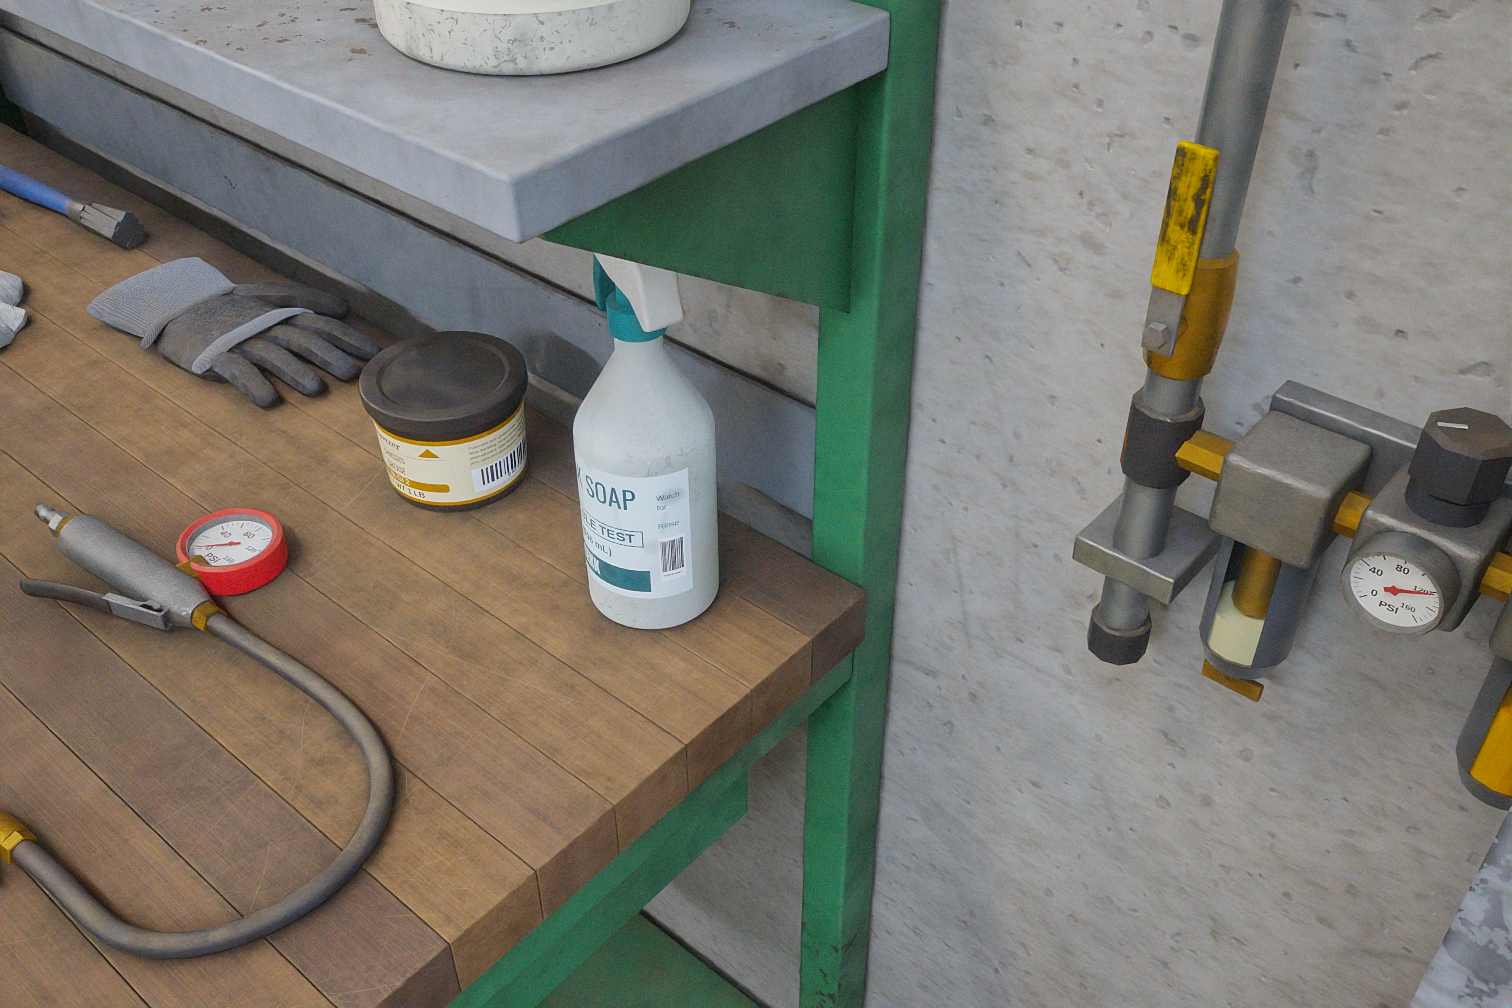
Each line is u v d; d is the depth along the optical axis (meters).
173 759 0.809
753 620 0.899
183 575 0.894
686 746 0.818
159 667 0.869
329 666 0.868
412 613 0.906
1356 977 0.869
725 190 0.676
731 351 0.979
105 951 0.709
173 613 0.881
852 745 1.027
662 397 0.804
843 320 0.817
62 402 1.102
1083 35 0.685
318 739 0.821
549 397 1.165
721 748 0.852
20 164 1.449
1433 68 0.587
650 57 0.641
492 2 0.597
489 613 0.907
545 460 1.037
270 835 0.766
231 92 0.653
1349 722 0.778
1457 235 0.613
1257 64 0.580
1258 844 0.869
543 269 1.082
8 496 1.007
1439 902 0.797
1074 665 0.901
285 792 0.789
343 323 1.150
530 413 1.086
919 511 0.929
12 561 0.950
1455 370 0.642
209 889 0.738
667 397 0.806
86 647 0.883
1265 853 0.869
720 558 0.948
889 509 0.913
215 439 1.061
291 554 0.954
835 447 0.876
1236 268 0.644
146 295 1.181
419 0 0.608
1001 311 0.801
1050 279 0.768
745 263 0.713
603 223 0.620
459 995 0.757
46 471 1.030
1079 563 0.855
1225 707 0.833
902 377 0.852
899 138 0.741
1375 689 0.756
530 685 0.854
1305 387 0.693
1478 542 0.608
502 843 0.761
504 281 1.092
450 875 0.744
